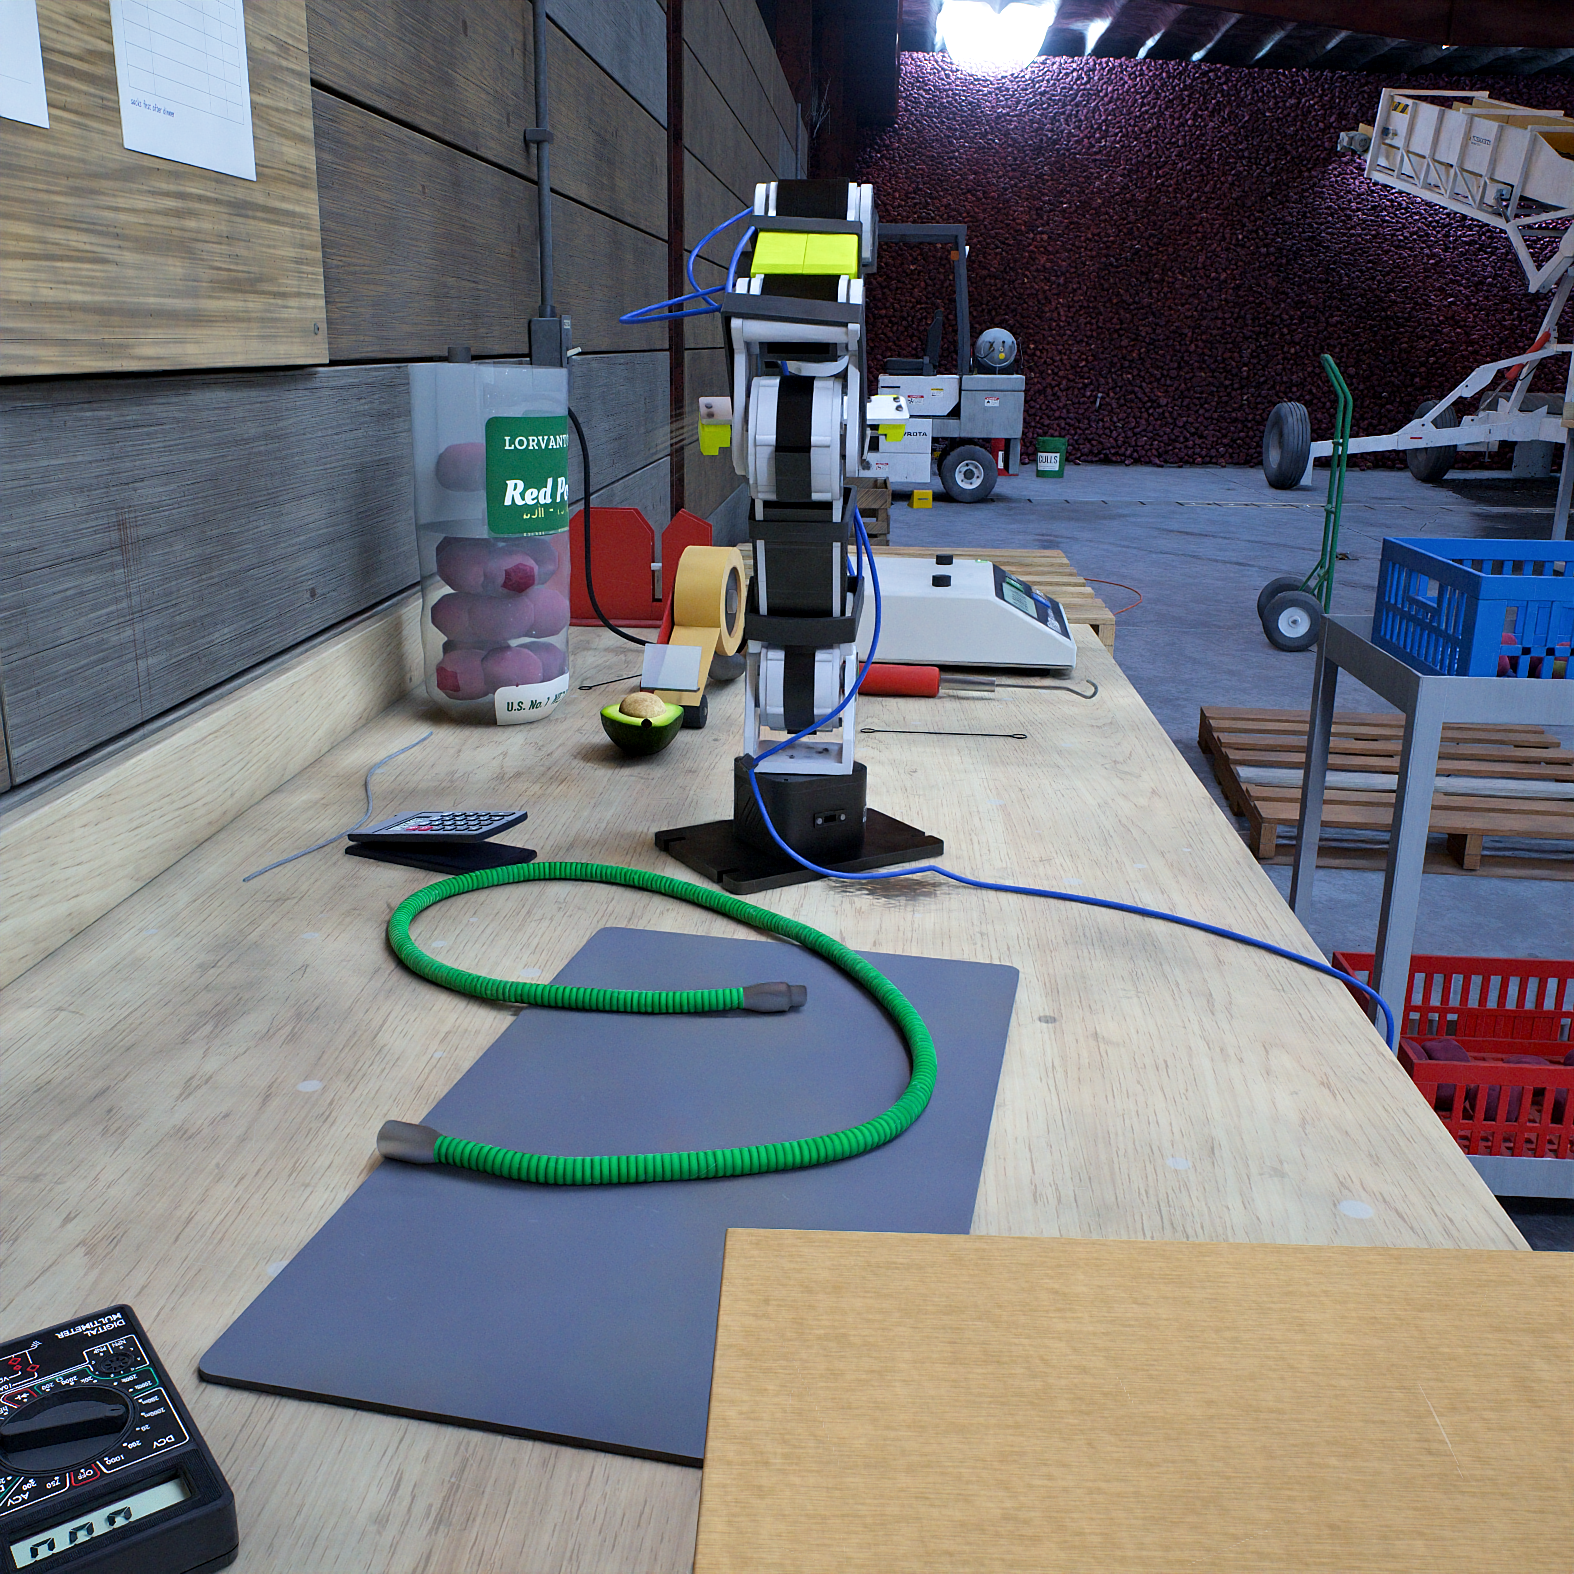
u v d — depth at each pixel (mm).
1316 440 16785
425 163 1711
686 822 1203
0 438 902
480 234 1948
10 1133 724
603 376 2812
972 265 19271
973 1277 290
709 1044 816
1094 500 12697
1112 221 20042
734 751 1413
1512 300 18524
